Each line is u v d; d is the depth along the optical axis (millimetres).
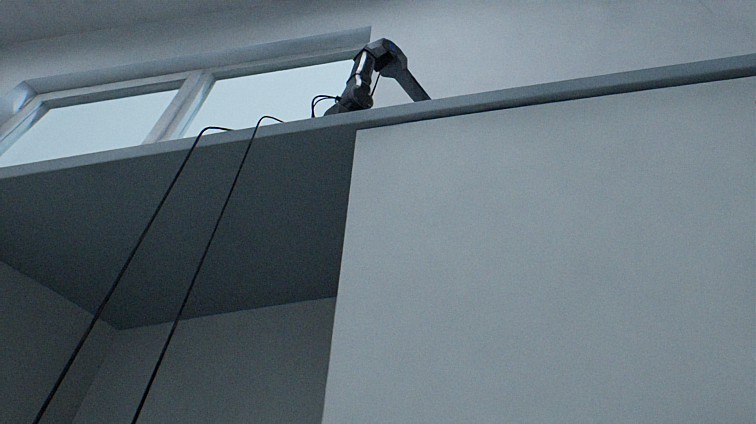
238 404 946
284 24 2409
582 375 382
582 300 426
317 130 685
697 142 546
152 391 1004
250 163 734
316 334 1018
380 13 2303
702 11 1770
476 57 1810
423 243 500
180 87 2326
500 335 414
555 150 572
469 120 646
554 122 612
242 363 1005
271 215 838
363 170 606
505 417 370
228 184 769
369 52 1030
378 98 1711
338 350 431
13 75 2470
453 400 384
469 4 2193
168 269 953
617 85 635
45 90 2457
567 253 463
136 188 766
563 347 399
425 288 460
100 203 789
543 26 1901
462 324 427
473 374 395
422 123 660
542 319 419
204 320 1102
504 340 411
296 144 706
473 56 1820
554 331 410
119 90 2329
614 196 505
